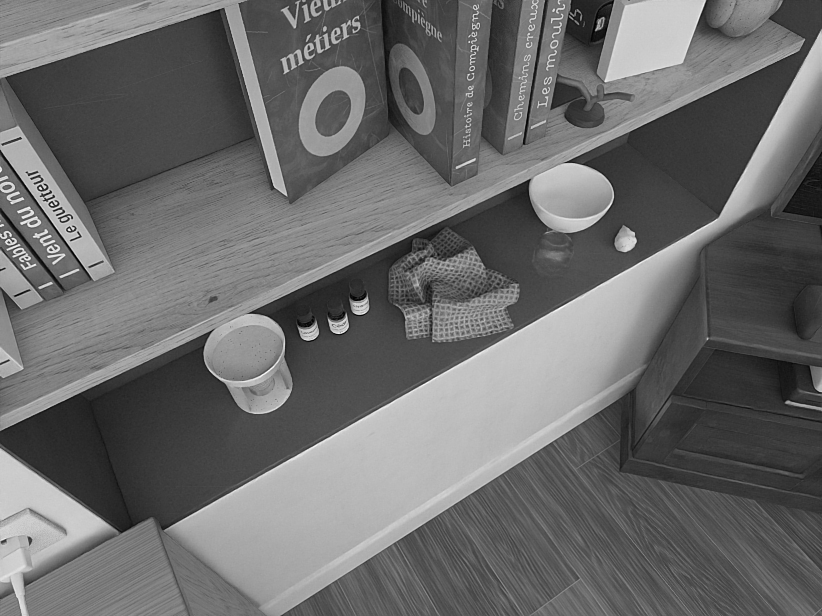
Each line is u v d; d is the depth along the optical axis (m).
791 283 1.041
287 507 0.967
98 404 0.900
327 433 0.866
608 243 1.059
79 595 0.668
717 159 1.043
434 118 0.640
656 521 1.424
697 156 1.076
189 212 0.665
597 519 1.429
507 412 1.227
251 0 0.494
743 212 1.148
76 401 0.838
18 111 0.515
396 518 1.327
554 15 0.594
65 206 0.540
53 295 0.598
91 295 0.602
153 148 0.678
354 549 1.306
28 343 0.571
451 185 0.677
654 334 1.404
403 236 0.656
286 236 0.642
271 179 0.671
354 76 0.632
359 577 1.367
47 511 0.637
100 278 0.615
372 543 1.319
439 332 0.938
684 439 1.316
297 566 1.195
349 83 0.632
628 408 1.513
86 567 0.684
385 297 1.002
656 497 1.456
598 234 1.071
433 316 0.937
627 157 1.184
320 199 0.672
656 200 1.116
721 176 1.051
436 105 0.624
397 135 0.732
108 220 0.661
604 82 0.784
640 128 1.162
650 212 1.099
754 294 1.029
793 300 1.020
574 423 1.536
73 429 0.761
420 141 0.695
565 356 1.177
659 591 1.338
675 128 1.090
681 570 1.361
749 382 1.214
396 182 0.685
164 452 0.855
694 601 1.325
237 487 0.831
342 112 0.648
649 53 0.769
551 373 1.204
